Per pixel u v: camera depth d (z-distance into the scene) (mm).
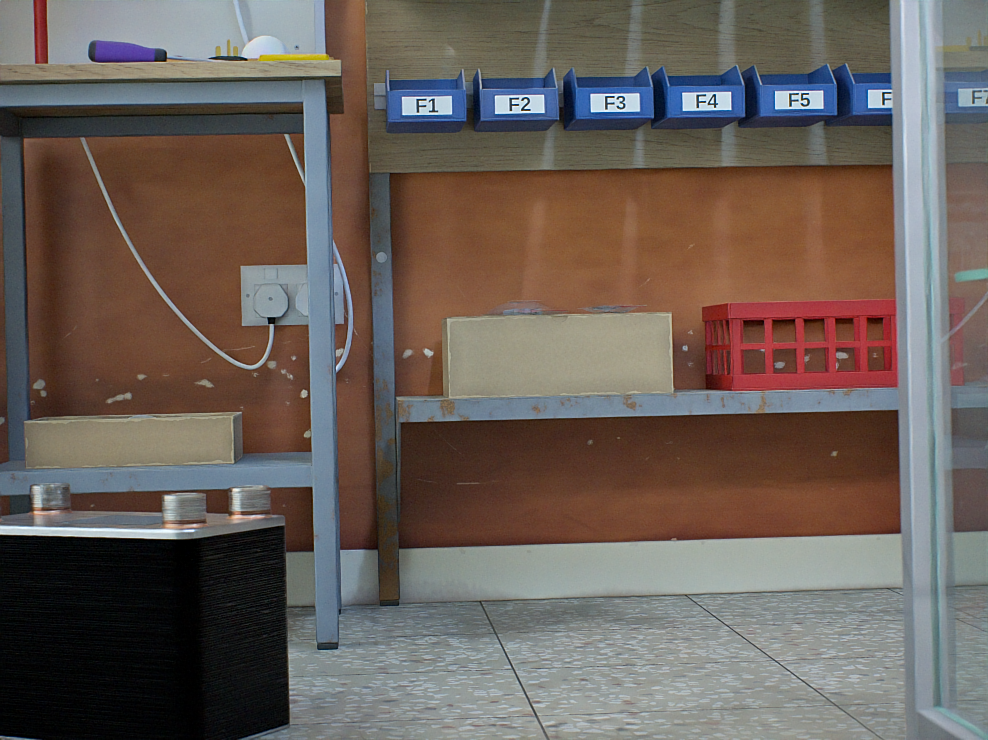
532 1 2909
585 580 2959
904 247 1192
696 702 2063
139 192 2919
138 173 2919
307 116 2487
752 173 2979
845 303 2754
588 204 2963
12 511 2800
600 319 2747
